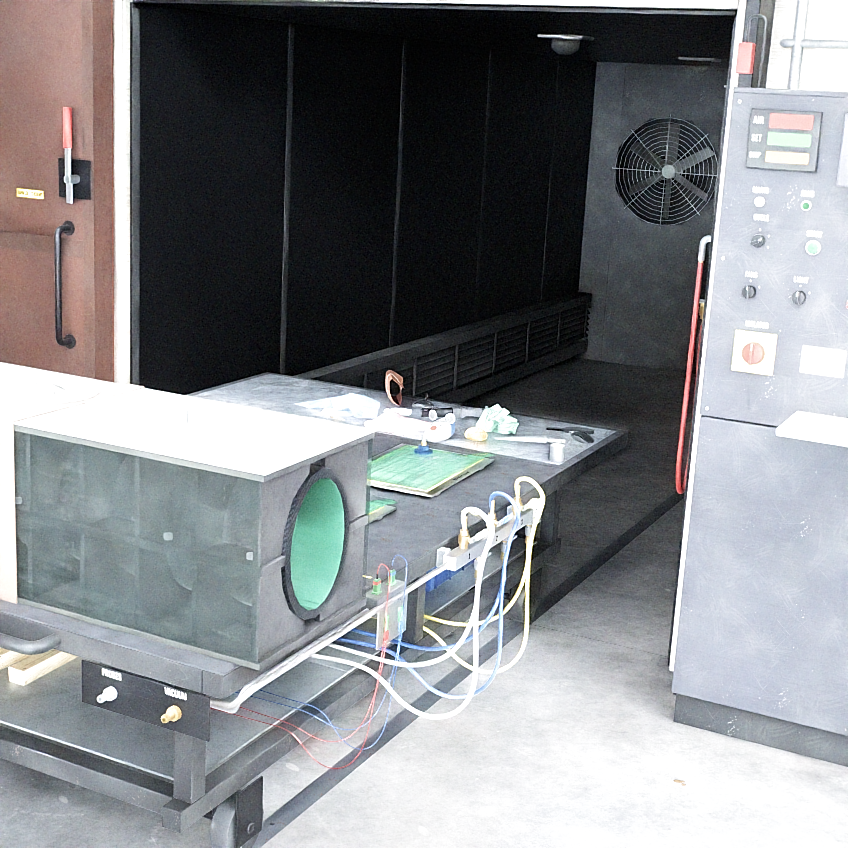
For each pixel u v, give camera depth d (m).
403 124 6.683
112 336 5.014
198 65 5.159
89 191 4.799
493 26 5.119
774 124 3.417
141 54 4.855
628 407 7.936
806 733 3.734
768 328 3.537
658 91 8.778
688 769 3.639
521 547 4.608
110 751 3.067
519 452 4.302
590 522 5.730
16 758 3.098
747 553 3.682
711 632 3.775
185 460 2.583
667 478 6.469
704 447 3.680
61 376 3.216
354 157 6.312
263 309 5.825
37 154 4.885
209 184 5.339
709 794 3.513
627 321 9.179
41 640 2.728
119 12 4.755
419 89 6.780
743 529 3.674
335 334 6.412
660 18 4.123
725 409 3.632
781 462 3.590
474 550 3.434
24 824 3.203
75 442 2.704
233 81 5.374
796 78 3.687
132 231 4.963
